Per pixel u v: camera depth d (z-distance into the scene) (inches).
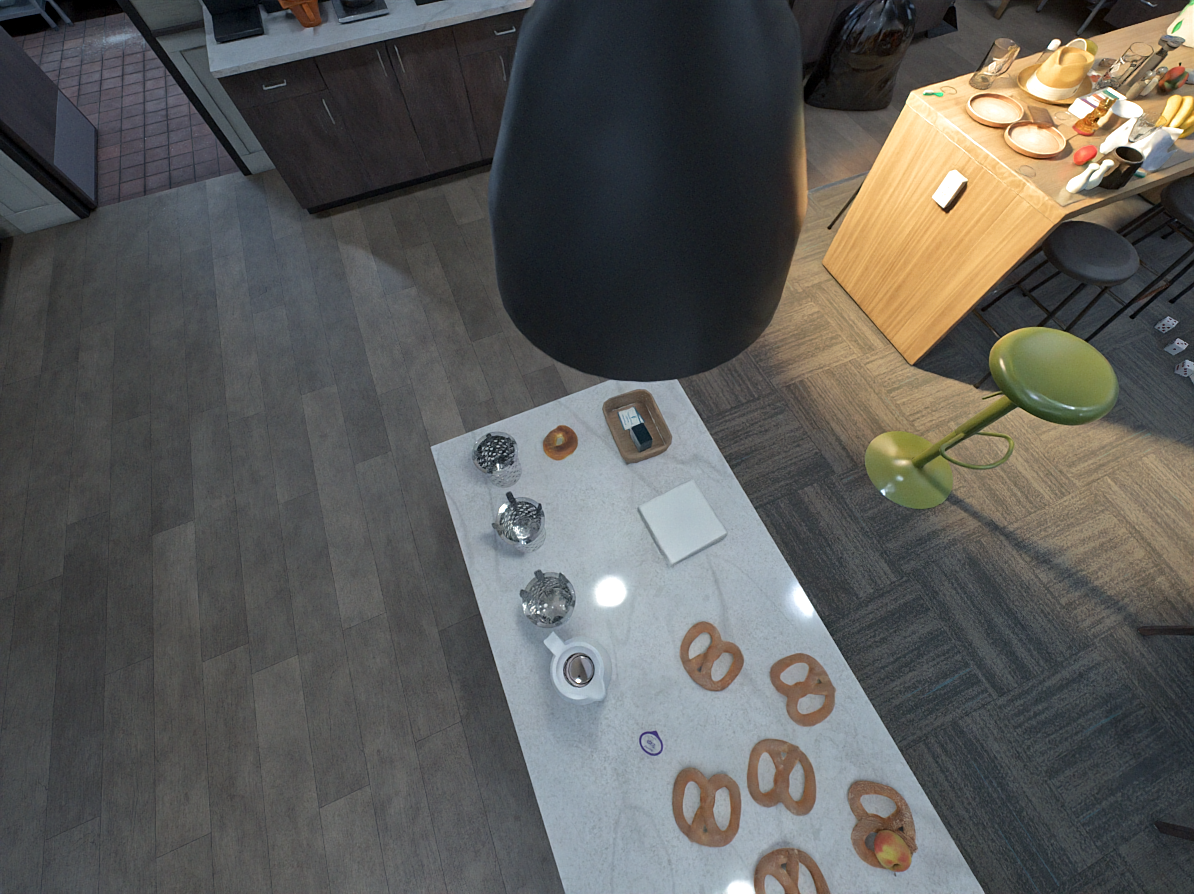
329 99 98.01
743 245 10.35
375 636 75.53
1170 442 88.18
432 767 67.78
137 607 78.03
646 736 39.74
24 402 95.82
